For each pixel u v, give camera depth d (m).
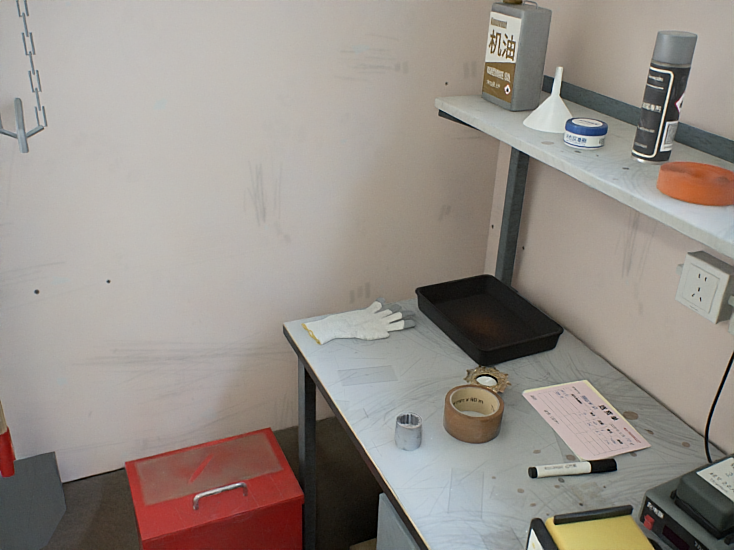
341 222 1.577
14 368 1.414
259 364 1.651
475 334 1.476
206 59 1.310
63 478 1.568
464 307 1.574
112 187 1.341
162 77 1.293
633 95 1.266
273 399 1.711
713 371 1.202
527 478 1.115
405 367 1.368
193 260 1.471
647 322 1.322
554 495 1.085
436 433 1.201
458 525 1.025
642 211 0.928
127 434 1.587
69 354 1.449
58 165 1.285
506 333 1.485
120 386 1.528
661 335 1.295
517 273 1.677
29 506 1.482
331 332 1.452
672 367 1.283
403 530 1.104
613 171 1.018
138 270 1.432
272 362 1.663
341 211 1.565
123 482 1.638
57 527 1.617
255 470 1.554
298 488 1.513
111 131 1.297
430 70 1.506
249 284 1.549
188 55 1.295
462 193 1.677
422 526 1.020
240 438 1.644
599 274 1.420
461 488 1.090
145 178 1.359
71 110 1.254
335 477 1.909
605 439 1.200
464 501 1.067
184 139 1.357
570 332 1.532
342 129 1.482
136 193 1.364
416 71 1.493
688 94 1.160
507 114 1.274
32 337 1.402
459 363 1.387
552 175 1.504
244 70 1.347
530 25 1.225
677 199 0.929
